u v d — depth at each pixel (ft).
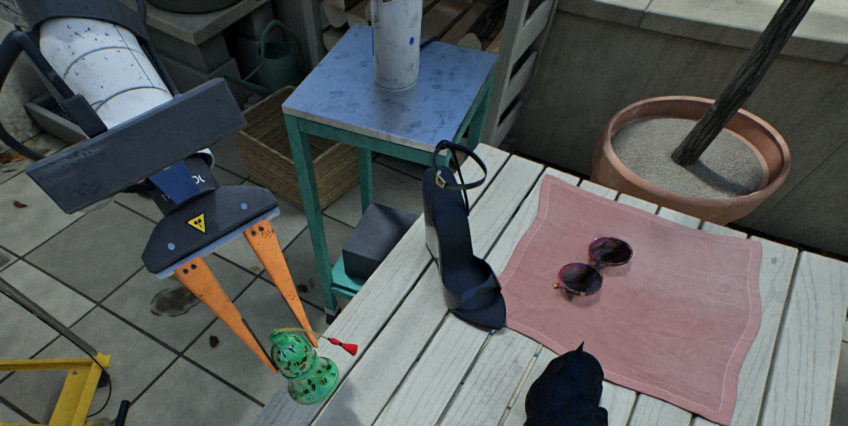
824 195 4.851
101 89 1.015
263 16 6.296
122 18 1.043
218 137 0.847
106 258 5.169
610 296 1.925
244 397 4.278
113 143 0.782
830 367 1.758
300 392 1.397
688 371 1.742
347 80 2.709
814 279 1.977
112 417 4.176
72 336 3.548
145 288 4.949
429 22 4.663
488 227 2.142
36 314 3.232
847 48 3.975
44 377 4.384
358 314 1.877
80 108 0.768
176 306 4.819
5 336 4.620
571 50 4.968
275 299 4.876
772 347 1.804
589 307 1.891
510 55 4.132
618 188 3.933
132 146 0.796
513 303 1.906
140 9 1.140
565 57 5.045
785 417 1.652
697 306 1.898
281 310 4.801
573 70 5.098
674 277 1.978
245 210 1.185
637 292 1.933
